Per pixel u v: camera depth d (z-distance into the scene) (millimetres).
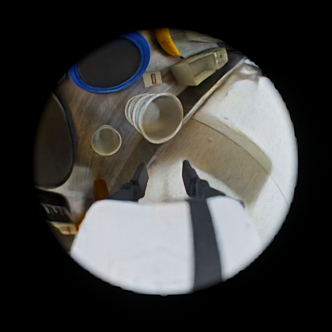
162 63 107
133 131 223
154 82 141
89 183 216
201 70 130
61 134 73
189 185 74
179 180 190
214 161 153
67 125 77
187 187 81
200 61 98
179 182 188
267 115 67
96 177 228
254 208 75
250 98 98
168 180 206
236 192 112
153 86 156
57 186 94
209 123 172
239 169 118
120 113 162
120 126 186
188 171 79
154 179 233
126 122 190
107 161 226
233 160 129
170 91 192
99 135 155
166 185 206
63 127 71
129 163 270
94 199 321
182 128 218
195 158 180
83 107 89
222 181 135
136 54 61
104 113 135
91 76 51
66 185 136
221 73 129
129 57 61
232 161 130
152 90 164
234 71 114
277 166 53
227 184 127
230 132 138
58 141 73
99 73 57
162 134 131
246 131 115
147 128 131
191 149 190
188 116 185
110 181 288
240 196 104
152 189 229
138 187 76
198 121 191
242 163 116
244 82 98
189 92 192
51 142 54
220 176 139
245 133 117
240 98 121
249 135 110
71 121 83
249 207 83
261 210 61
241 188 107
